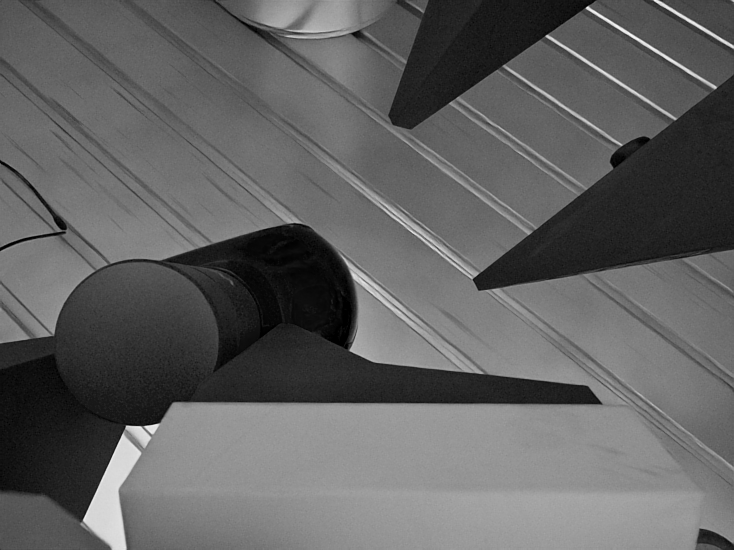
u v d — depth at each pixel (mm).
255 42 476
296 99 455
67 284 379
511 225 423
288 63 470
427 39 102
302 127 445
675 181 72
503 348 384
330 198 421
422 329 398
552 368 381
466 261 409
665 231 74
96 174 414
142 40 468
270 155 432
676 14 530
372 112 461
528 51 495
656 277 414
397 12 502
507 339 387
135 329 68
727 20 529
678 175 71
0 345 78
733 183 66
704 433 370
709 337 398
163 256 392
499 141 453
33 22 467
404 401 52
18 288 376
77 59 455
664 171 72
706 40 517
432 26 100
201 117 442
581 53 499
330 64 473
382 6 477
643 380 382
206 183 418
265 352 74
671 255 74
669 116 479
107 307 68
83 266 385
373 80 469
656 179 73
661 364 387
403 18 500
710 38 524
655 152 73
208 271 84
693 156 69
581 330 393
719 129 67
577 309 399
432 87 107
